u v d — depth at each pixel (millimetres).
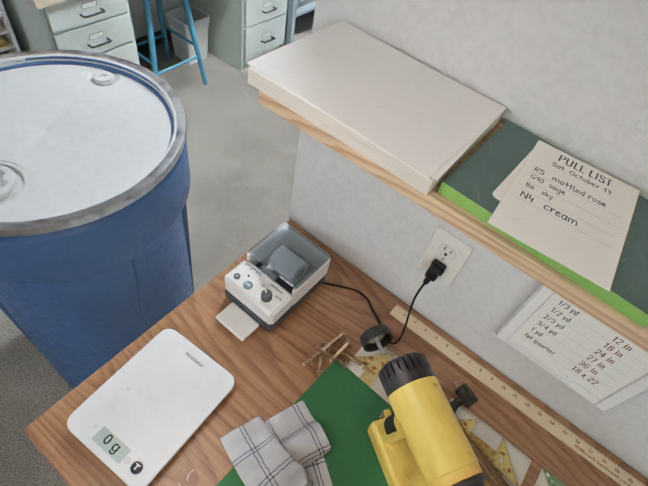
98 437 696
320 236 1020
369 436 771
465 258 775
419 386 604
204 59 2989
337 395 811
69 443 701
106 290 1069
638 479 797
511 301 773
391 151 489
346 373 839
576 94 527
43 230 835
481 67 579
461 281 821
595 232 470
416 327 917
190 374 778
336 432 771
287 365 833
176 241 1255
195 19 2883
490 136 578
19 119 1016
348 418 789
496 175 505
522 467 781
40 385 1594
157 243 1138
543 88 546
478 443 796
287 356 844
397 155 487
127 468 677
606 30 473
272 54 574
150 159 999
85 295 1048
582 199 500
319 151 862
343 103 531
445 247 789
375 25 639
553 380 816
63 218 844
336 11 665
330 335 883
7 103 1042
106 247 944
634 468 813
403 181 502
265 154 2507
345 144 526
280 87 539
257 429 752
